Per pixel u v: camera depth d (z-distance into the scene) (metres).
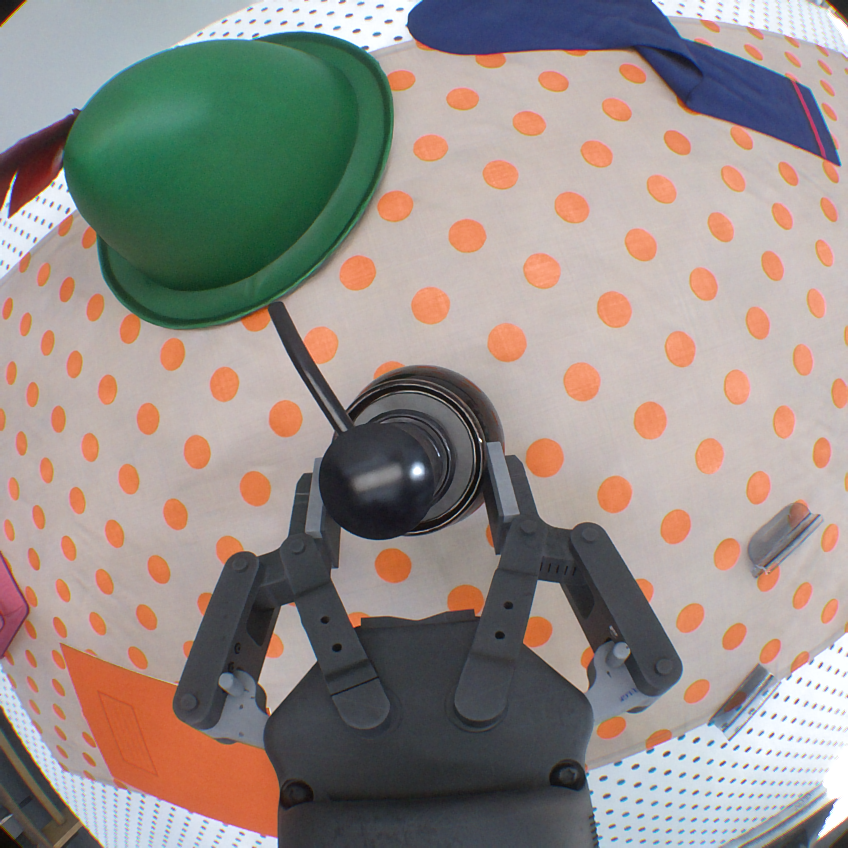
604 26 0.231
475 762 0.086
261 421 0.264
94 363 0.276
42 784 1.286
